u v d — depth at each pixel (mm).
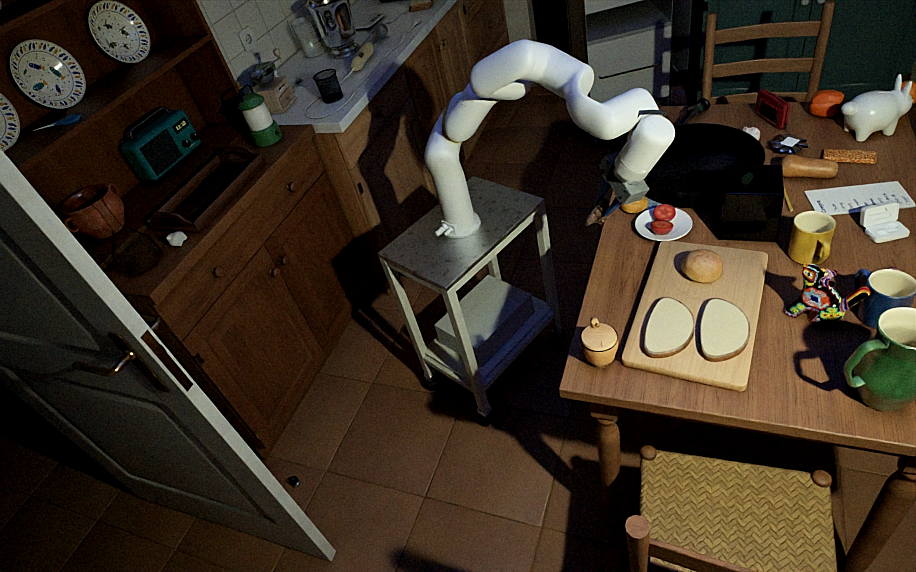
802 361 1151
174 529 2073
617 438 1408
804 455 1770
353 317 2674
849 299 1142
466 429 2104
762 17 2772
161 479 1883
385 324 2593
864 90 2837
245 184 1915
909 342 1012
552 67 1277
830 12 1894
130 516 2154
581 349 1294
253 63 2539
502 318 2021
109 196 1781
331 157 2233
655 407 1160
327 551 1824
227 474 1596
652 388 1182
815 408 1075
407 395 2276
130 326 1119
